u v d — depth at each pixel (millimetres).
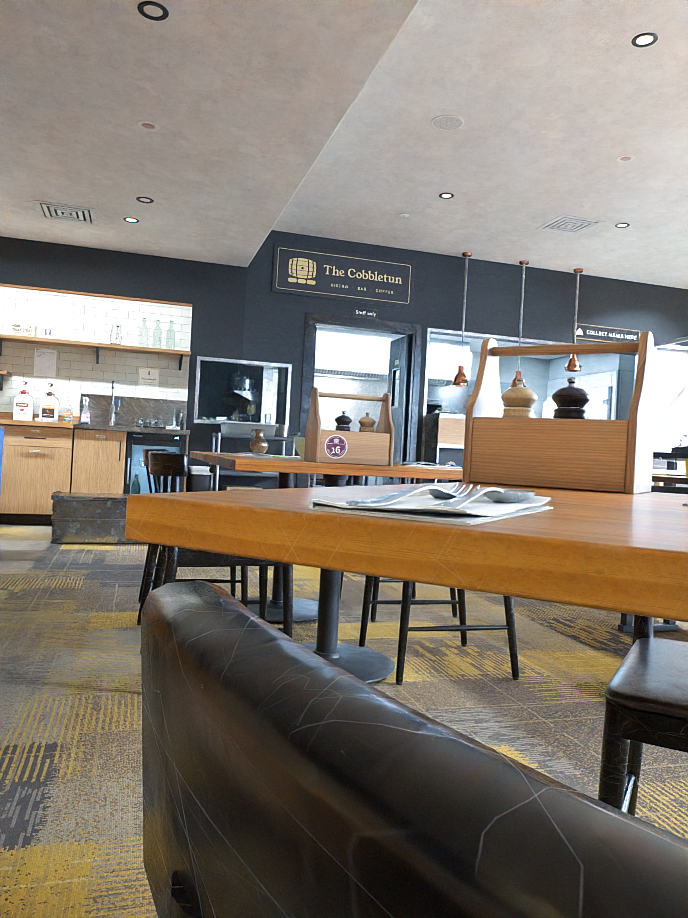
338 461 2153
